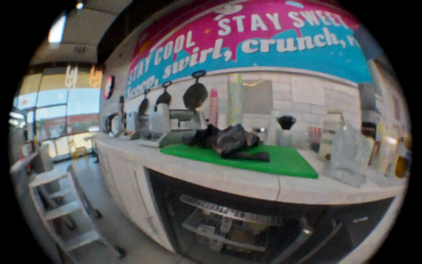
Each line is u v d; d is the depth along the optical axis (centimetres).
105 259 28.2
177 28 100.7
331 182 14.6
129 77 165.8
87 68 182.1
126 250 47.9
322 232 14.1
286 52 63.2
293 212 18.0
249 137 33.6
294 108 67.1
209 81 91.0
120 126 82.0
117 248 42.1
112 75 212.7
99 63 143.5
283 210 19.1
